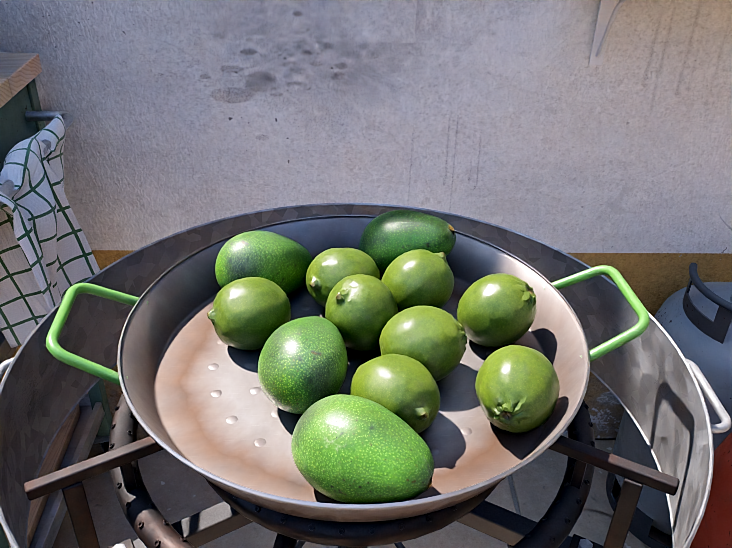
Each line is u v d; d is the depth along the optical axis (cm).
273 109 118.9
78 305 71.1
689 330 120.2
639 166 126.4
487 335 61.8
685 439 62.4
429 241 68.4
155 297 64.6
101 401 140.6
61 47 112.6
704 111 121.3
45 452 67.8
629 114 121.2
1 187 85.7
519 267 69.7
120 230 130.2
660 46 115.2
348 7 110.6
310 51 114.0
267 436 55.1
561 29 113.3
